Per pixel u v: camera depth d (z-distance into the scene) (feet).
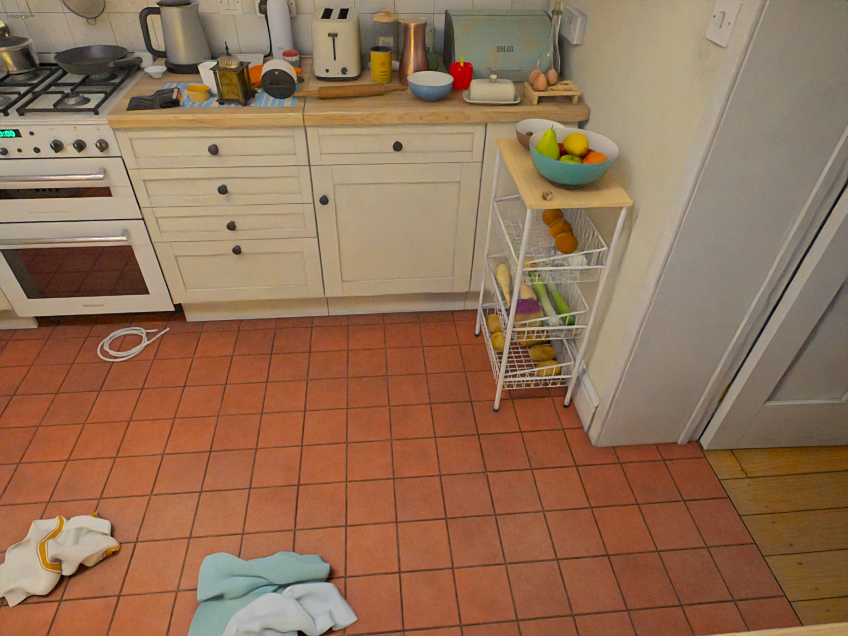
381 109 5.799
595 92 5.825
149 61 6.855
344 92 5.959
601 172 4.731
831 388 5.651
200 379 6.847
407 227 6.791
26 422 6.291
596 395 6.087
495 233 6.936
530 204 4.730
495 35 6.394
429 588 4.981
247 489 5.715
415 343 7.426
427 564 5.147
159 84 6.240
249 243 6.704
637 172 4.995
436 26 7.095
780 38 3.447
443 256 7.125
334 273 7.110
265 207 6.408
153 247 6.736
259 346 7.315
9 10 6.556
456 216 6.752
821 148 3.980
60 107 5.840
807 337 5.135
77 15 6.406
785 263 4.615
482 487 5.778
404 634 4.698
